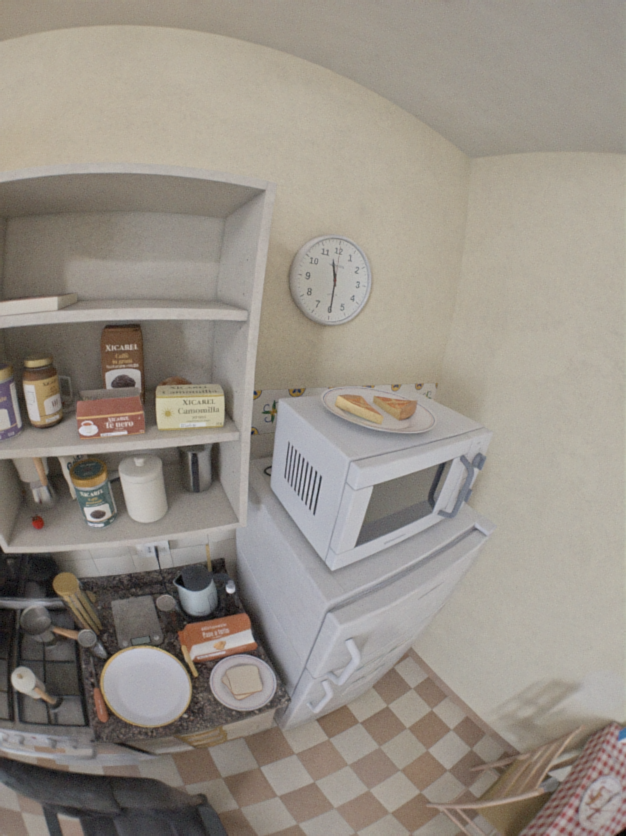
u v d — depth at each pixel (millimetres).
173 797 205
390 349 1103
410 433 587
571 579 711
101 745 350
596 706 363
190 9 264
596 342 684
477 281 1084
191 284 680
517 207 844
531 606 837
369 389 763
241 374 559
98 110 383
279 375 919
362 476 450
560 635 677
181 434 541
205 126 535
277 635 726
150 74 391
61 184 298
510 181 832
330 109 645
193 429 567
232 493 687
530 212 802
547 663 679
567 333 779
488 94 491
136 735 375
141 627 722
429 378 1284
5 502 425
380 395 744
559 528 799
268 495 752
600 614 556
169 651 685
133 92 401
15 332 490
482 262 1046
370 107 688
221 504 707
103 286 575
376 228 885
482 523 704
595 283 651
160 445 516
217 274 701
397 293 1024
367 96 664
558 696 554
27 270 458
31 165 363
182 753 684
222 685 611
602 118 305
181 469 714
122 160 484
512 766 374
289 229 761
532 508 912
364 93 655
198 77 452
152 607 811
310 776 666
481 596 1069
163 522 607
